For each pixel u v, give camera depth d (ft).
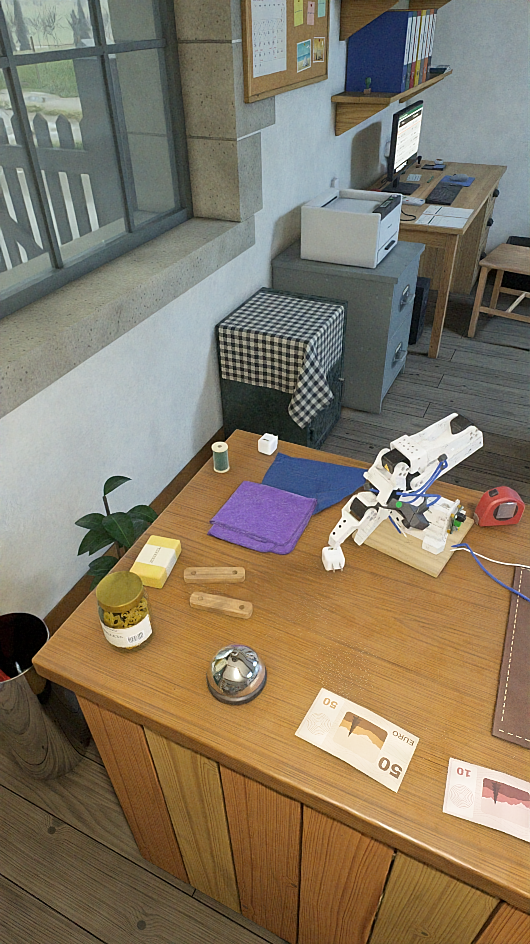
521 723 2.519
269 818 2.944
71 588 6.578
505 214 13.827
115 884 4.697
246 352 7.991
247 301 8.581
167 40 6.843
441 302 10.632
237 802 3.009
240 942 4.390
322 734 2.506
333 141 10.121
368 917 3.150
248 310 8.326
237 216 7.890
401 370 10.862
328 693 2.657
